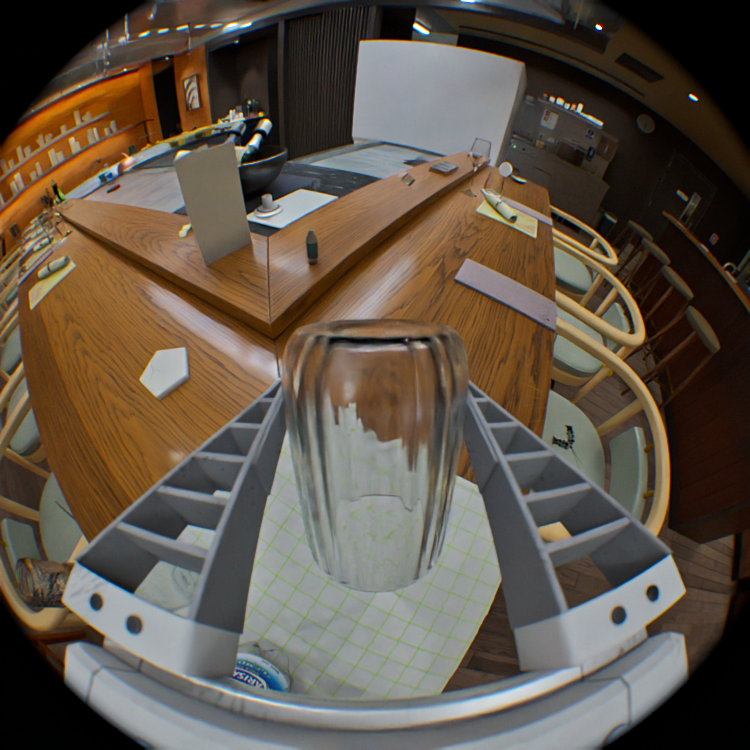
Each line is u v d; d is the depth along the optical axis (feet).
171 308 1.365
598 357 1.998
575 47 2.997
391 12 3.188
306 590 0.727
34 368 0.983
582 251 3.334
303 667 0.556
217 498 0.178
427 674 0.565
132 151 5.538
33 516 1.054
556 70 5.325
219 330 1.299
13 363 1.916
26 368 0.965
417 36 7.758
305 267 1.404
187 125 8.022
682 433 3.493
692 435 3.159
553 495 0.181
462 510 0.929
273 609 0.670
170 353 1.149
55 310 1.295
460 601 0.734
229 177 1.111
